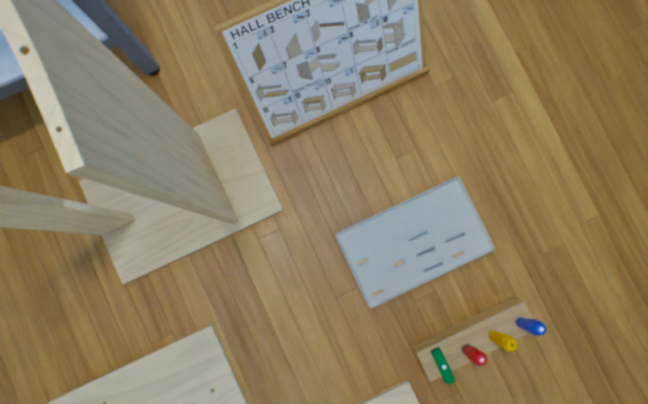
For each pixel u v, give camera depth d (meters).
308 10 0.912
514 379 1.085
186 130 0.968
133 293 1.098
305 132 1.133
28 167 1.123
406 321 1.096
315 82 1.045
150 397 1.061
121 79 0.641
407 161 1.128
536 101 1.141
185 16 1.156
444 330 1.094
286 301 1.098
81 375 1.082
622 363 1.089
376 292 1.090
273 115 1.069
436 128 1.135
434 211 1.115
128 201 1.099
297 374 1.084
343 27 0.969
